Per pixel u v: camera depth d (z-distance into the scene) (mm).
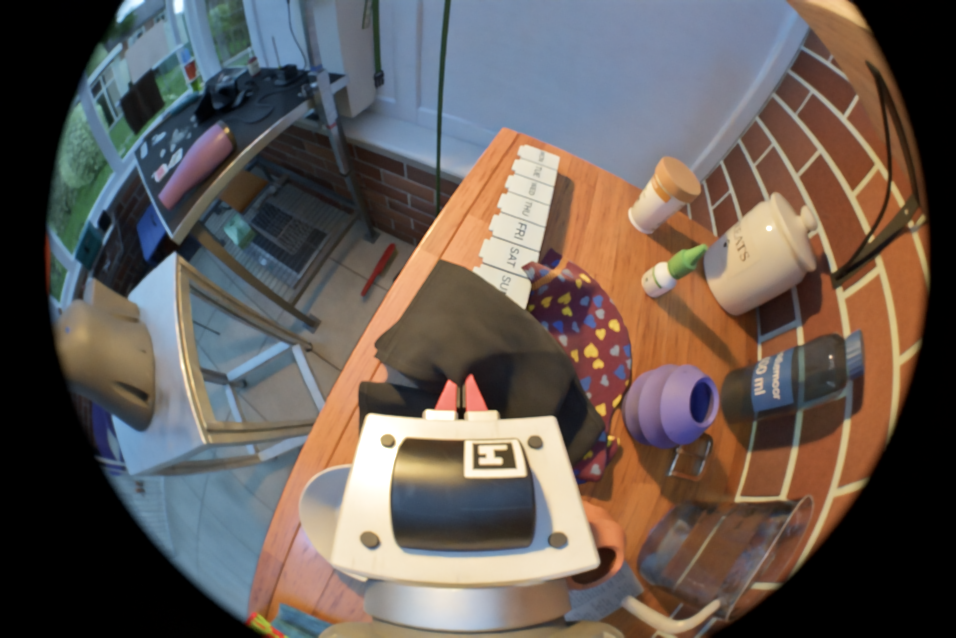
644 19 345
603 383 202
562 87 554
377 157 828
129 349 139
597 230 286
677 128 496
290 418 779
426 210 966
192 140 406
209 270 978
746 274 215
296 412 799
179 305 270
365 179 961
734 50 284
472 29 506
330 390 880
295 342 809
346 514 51
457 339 156
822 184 168
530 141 347
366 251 1203
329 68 579
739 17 221
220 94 439
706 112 427
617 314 236
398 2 468
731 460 163
